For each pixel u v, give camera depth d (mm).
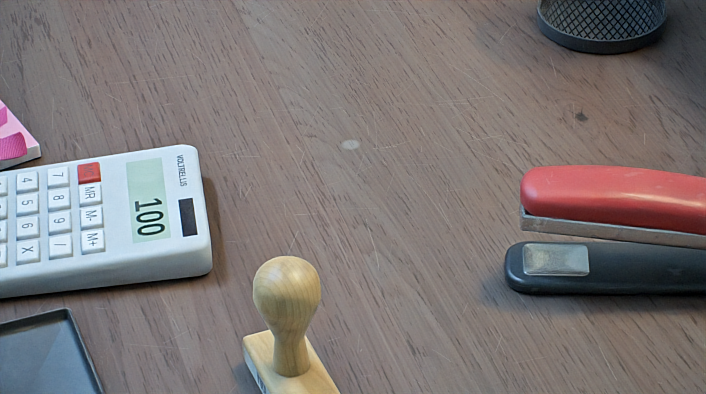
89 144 1048
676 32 1142
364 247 962
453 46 1132
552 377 873
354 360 887
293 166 1026
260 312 828
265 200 999
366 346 895
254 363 863
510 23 1154
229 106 1079
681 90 1085
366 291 931
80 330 909
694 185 908
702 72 1101
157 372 882
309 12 1171
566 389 866
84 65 1122
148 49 1136
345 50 1130
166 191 974
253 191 1006
